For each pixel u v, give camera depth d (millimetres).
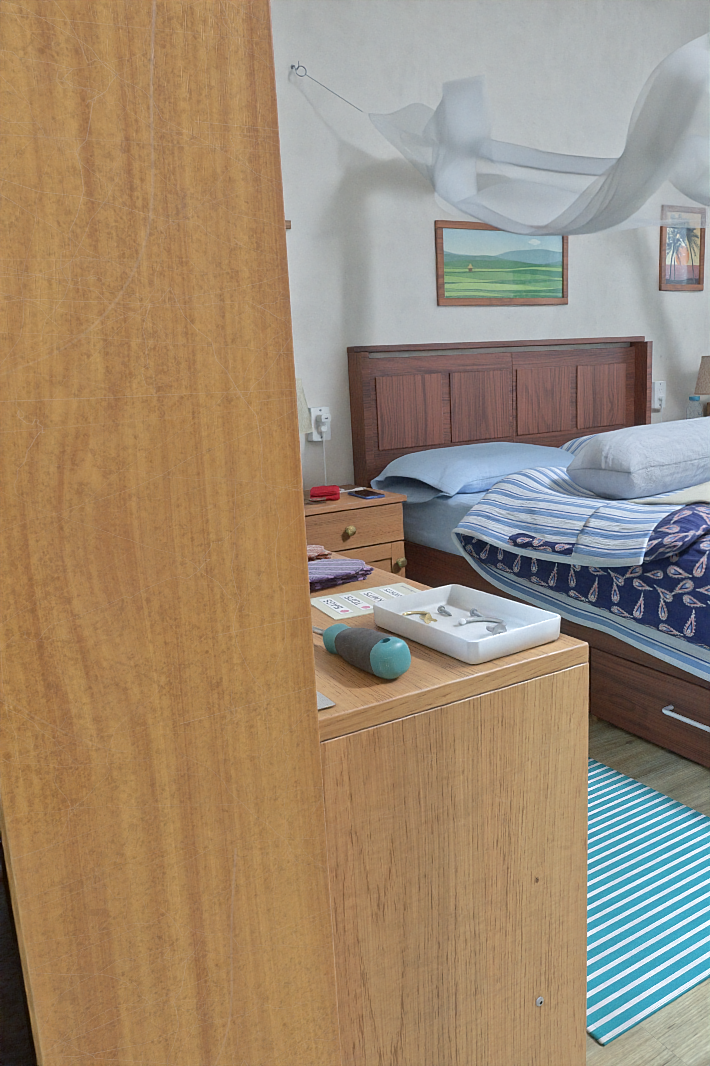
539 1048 744
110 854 424
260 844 469
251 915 473
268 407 432
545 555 2054
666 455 2189
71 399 381
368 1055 641
